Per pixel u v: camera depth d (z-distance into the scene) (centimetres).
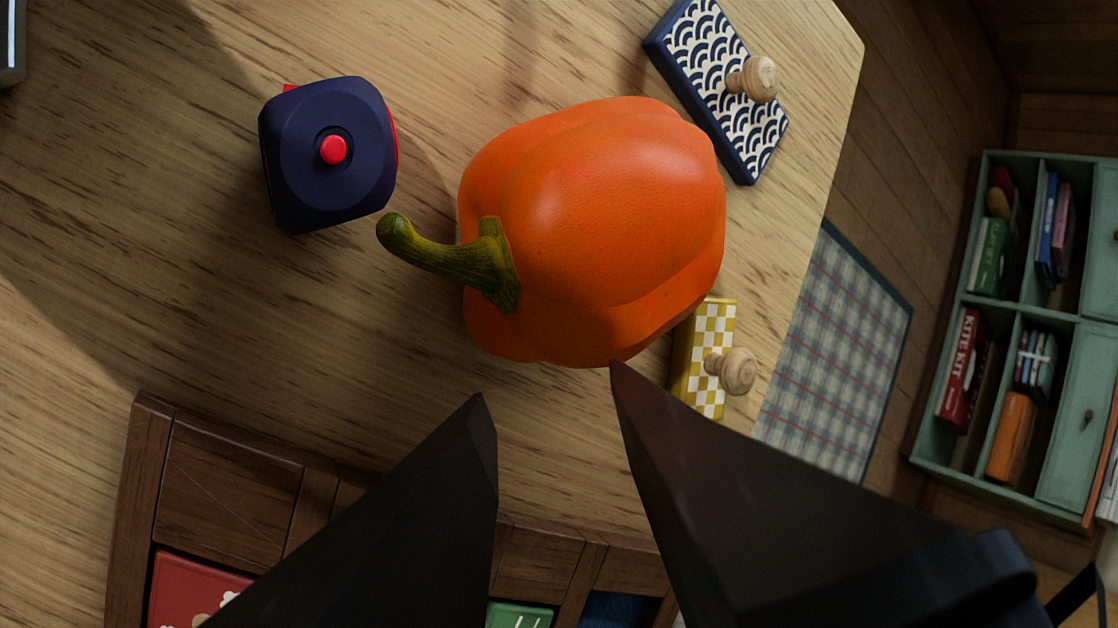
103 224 14.4
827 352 157.0
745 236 28.4
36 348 13.4
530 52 21.3
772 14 27.6
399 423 20.8
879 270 167.9
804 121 29.8
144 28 14.0
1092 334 141.0
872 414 176.5
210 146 16.0
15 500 13.1
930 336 194.7
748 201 28.2
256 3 15.9
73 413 14.4
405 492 8.3
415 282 20.4
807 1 29.0
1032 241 168.9
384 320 20.0
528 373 23.2
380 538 7.1
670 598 27.2
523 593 22.7
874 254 165.2
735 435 7.3
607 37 22.9
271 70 16.6
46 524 13.9
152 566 15.8
